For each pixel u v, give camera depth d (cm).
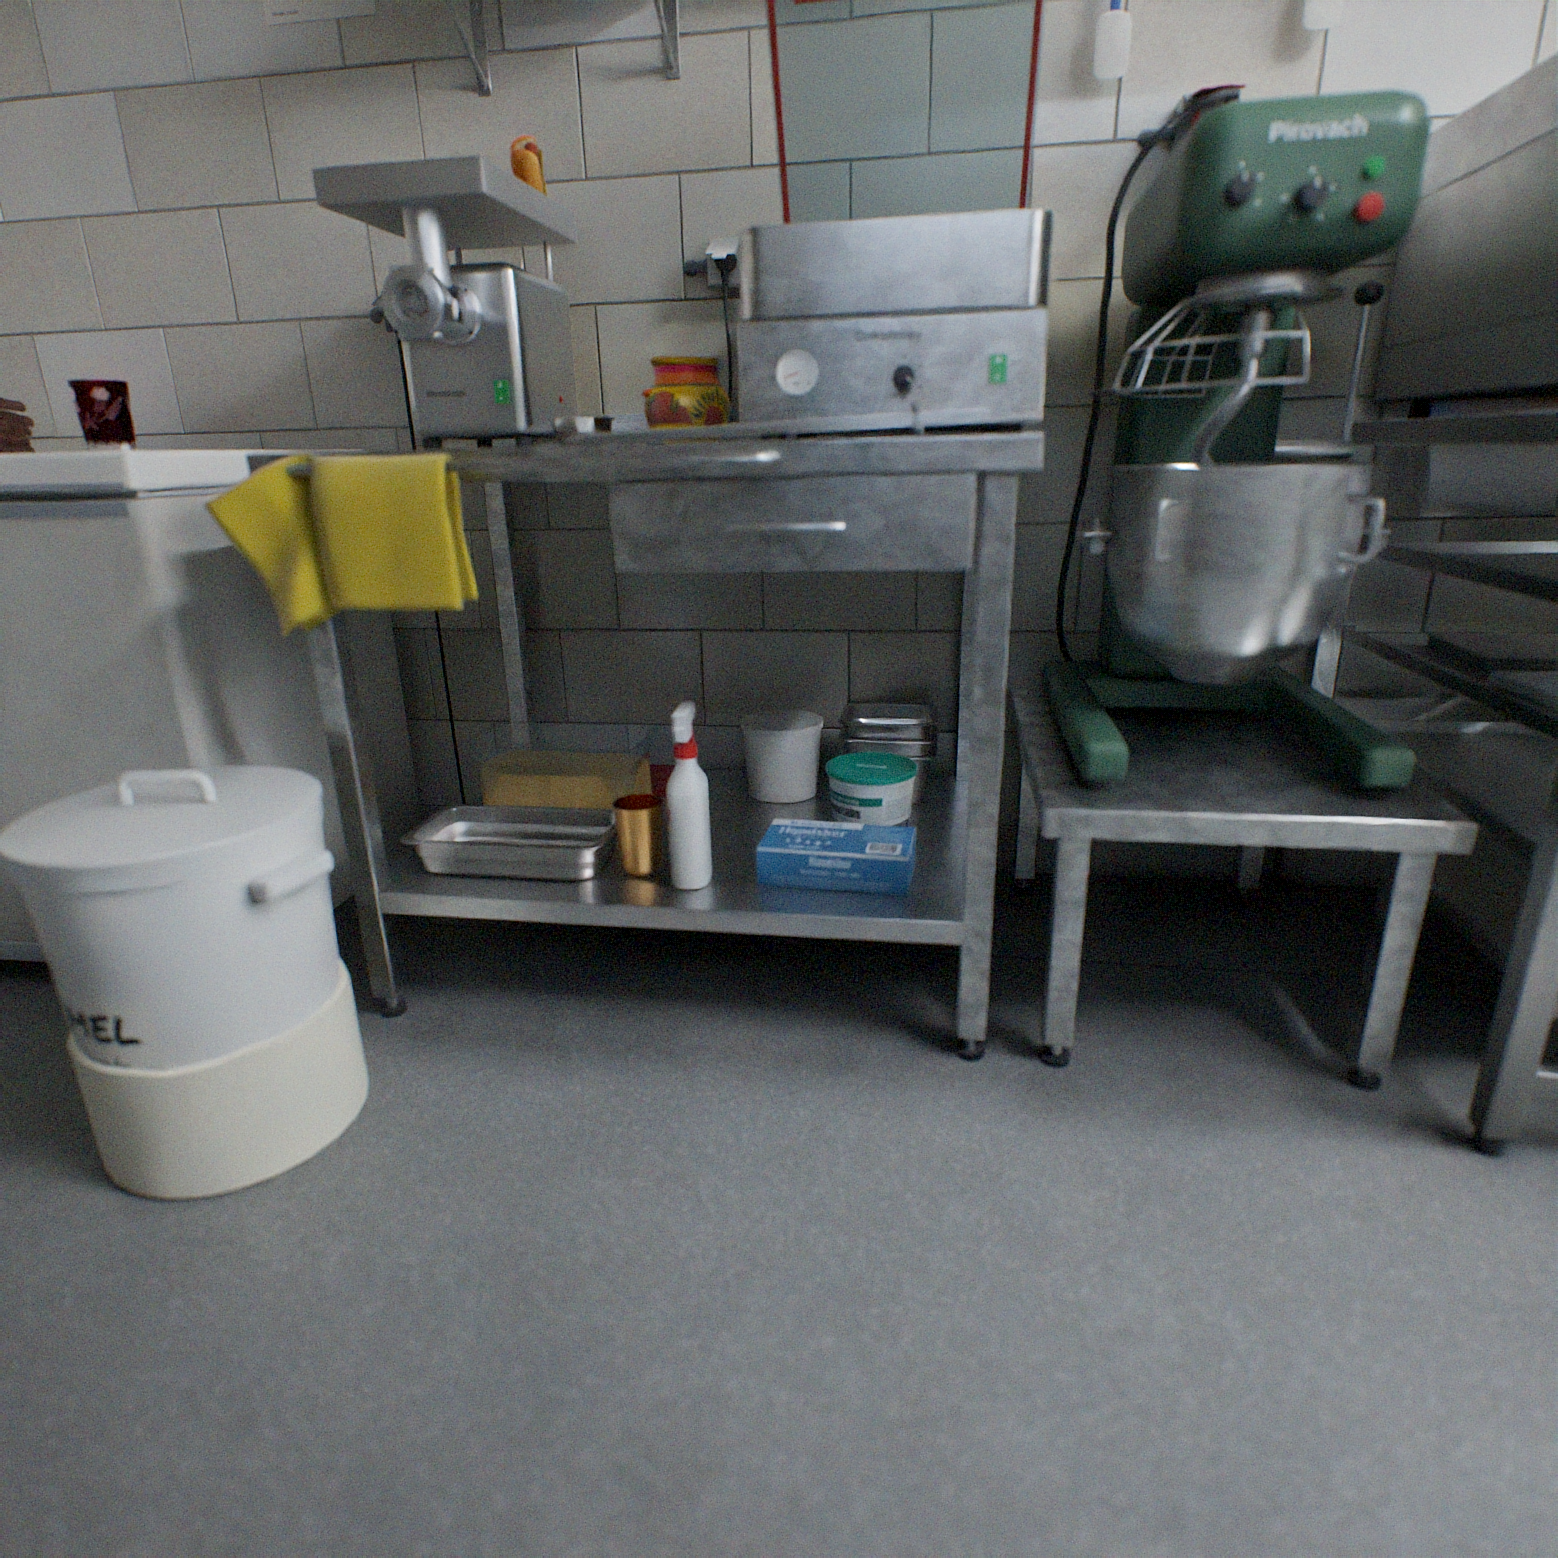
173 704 144.1
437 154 175.3
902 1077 137.1
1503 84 148.0
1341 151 106.4
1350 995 154.4
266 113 177.7
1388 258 157.5
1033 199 162.8
